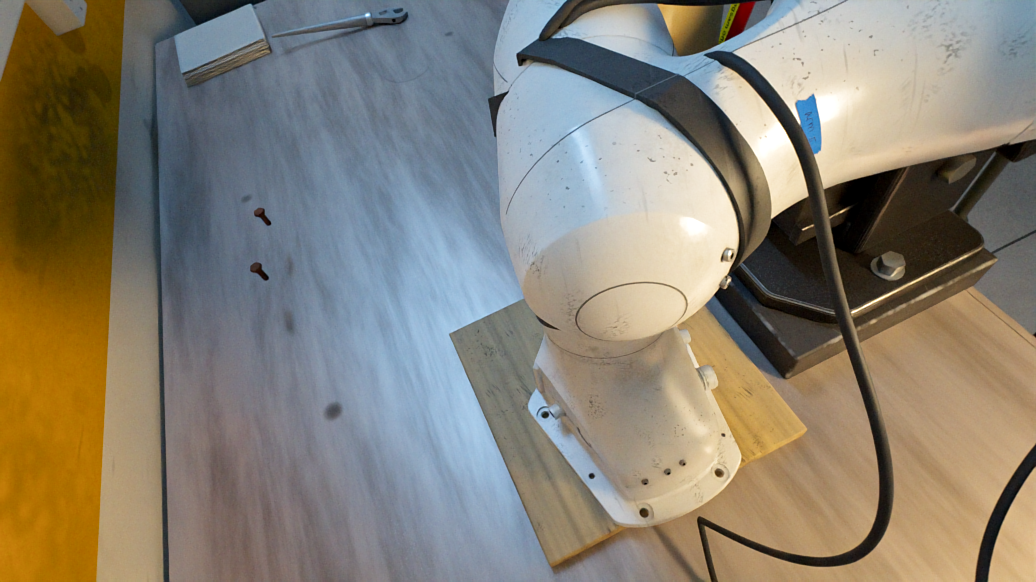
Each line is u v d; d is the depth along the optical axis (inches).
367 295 28.22
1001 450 19.14
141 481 23.40
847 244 21.32
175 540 22.68
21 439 18.75
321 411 24.87
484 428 23.01
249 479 23.62
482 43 39.53
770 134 8.85
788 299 20.77
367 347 26.39
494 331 24.83
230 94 41.81
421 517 21.41
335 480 22.90
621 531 19.86
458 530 20.89
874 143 9.61
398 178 32.90
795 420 20.30
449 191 31.47
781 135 8.93
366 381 25.33
